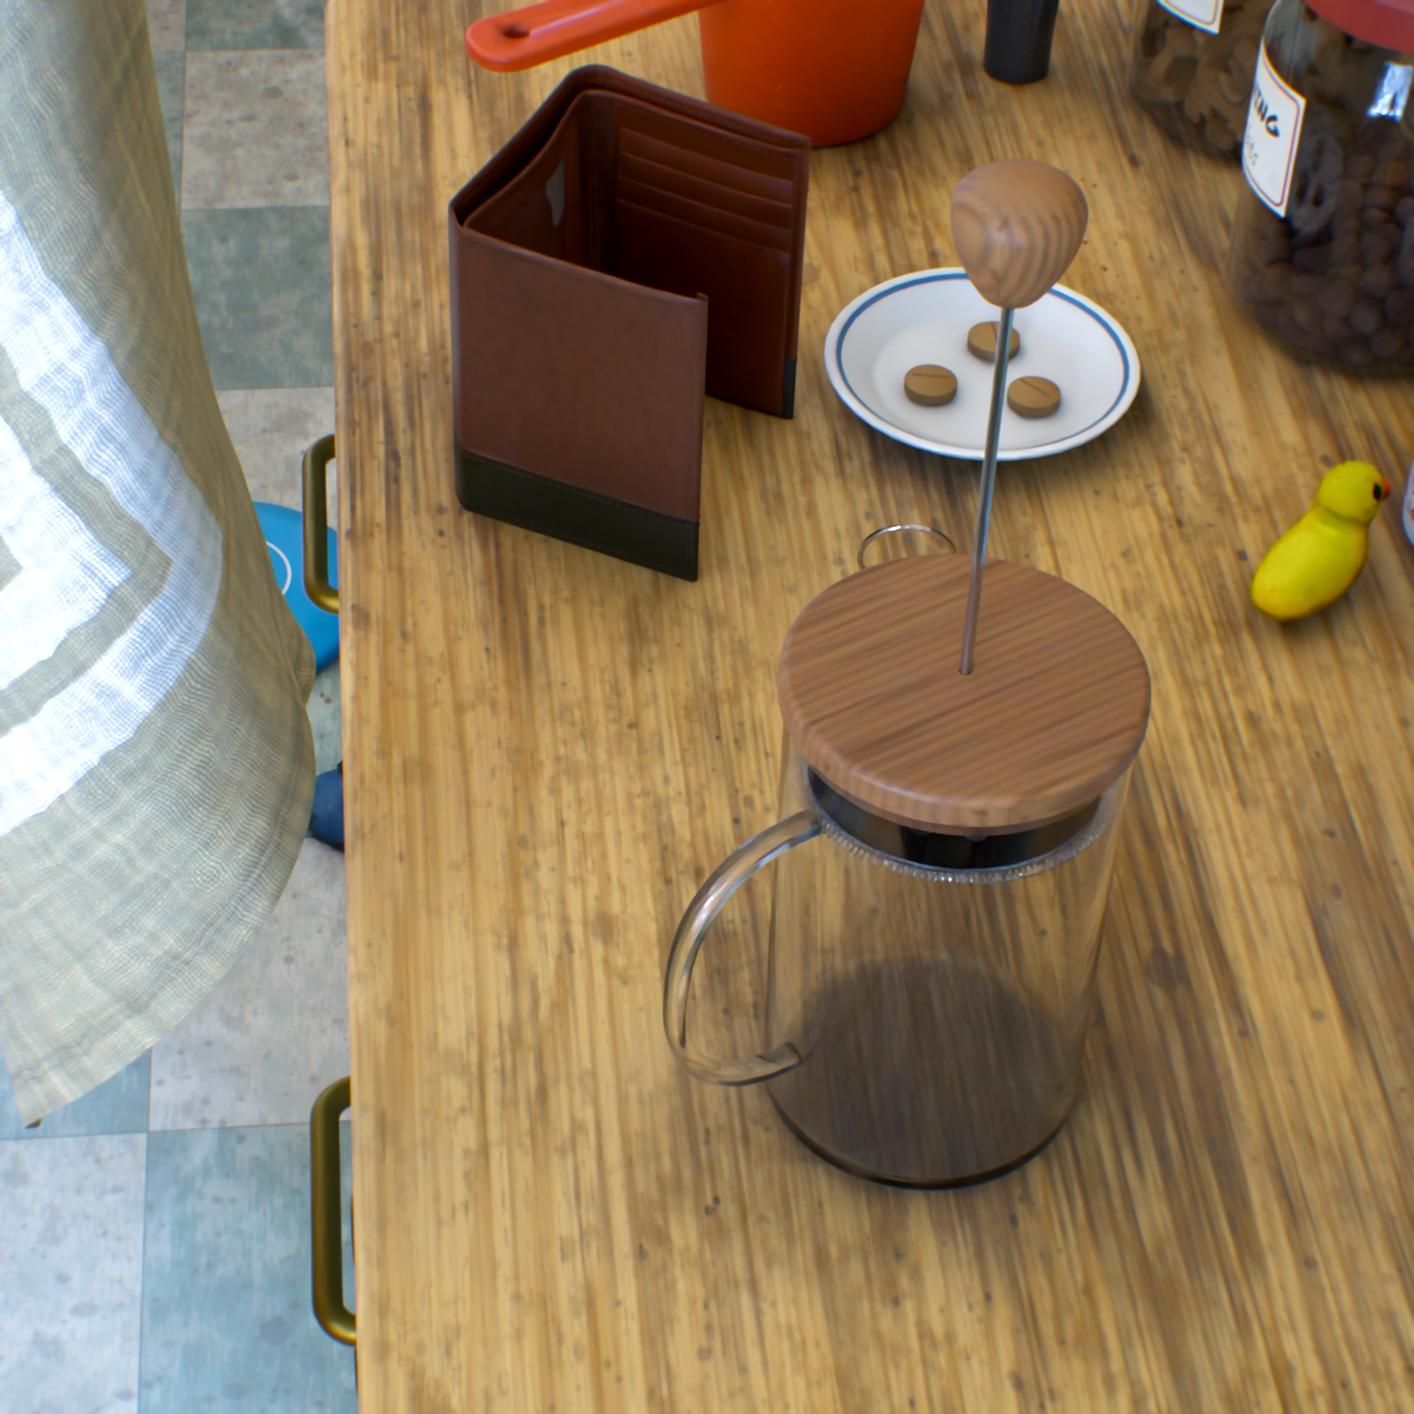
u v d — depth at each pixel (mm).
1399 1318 788
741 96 1144
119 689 694
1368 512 965
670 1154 819
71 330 649
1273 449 1034
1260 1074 843
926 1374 772
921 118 1169
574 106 986
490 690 942
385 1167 813
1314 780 924
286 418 2317
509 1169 814
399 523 996
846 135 1150
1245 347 1074
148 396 671
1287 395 1055
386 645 955
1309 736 937
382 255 1098
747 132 977
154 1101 1855
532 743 926
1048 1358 776
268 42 2681
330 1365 1726
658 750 926
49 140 629
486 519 998
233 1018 1902
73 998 739
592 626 964
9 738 702
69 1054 750
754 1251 797
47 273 642
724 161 984
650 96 989
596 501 974
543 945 869
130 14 648
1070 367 1053
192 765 710
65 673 690
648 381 932
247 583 727
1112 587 983
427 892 883
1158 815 912
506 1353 773
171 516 685
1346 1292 793
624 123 995
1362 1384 773
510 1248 796
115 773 704
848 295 1089
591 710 937
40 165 630
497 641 958
